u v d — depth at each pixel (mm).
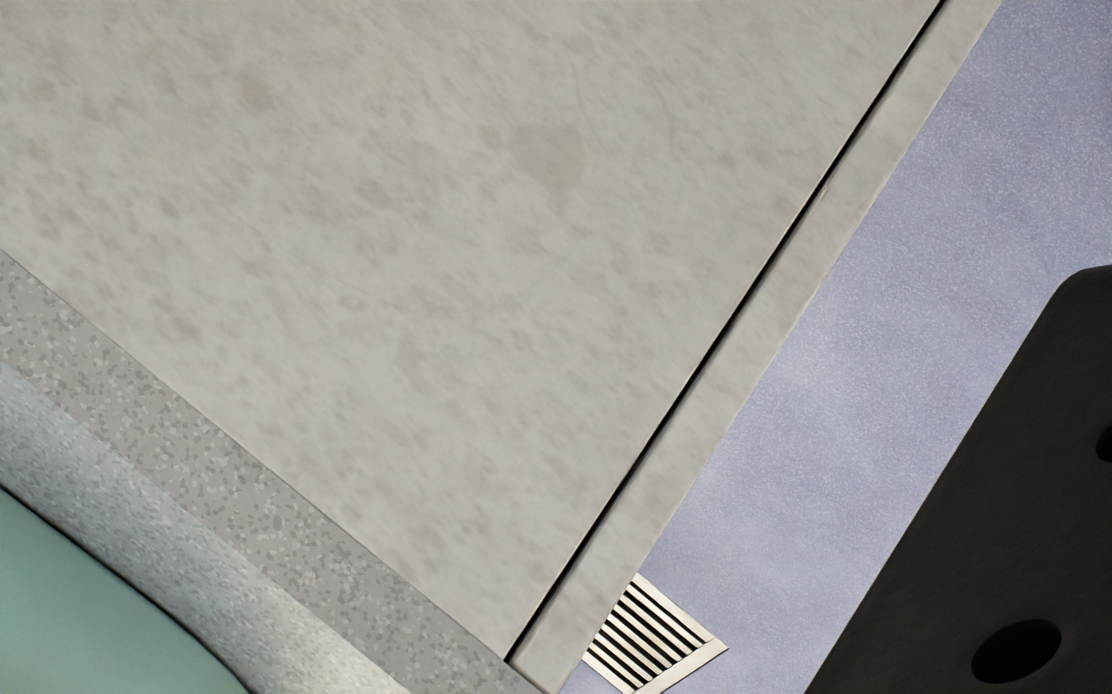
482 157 964
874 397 2102
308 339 905
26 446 881
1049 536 81
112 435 861
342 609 871
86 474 875
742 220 1002
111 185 896
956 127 1892
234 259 905
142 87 916
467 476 910
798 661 2355
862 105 1048
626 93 1002
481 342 933
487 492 911
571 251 964
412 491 899
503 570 902
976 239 1950
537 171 971
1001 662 79
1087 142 1847
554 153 978
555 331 948
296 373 898
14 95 894
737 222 1000
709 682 2433
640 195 986
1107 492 81
